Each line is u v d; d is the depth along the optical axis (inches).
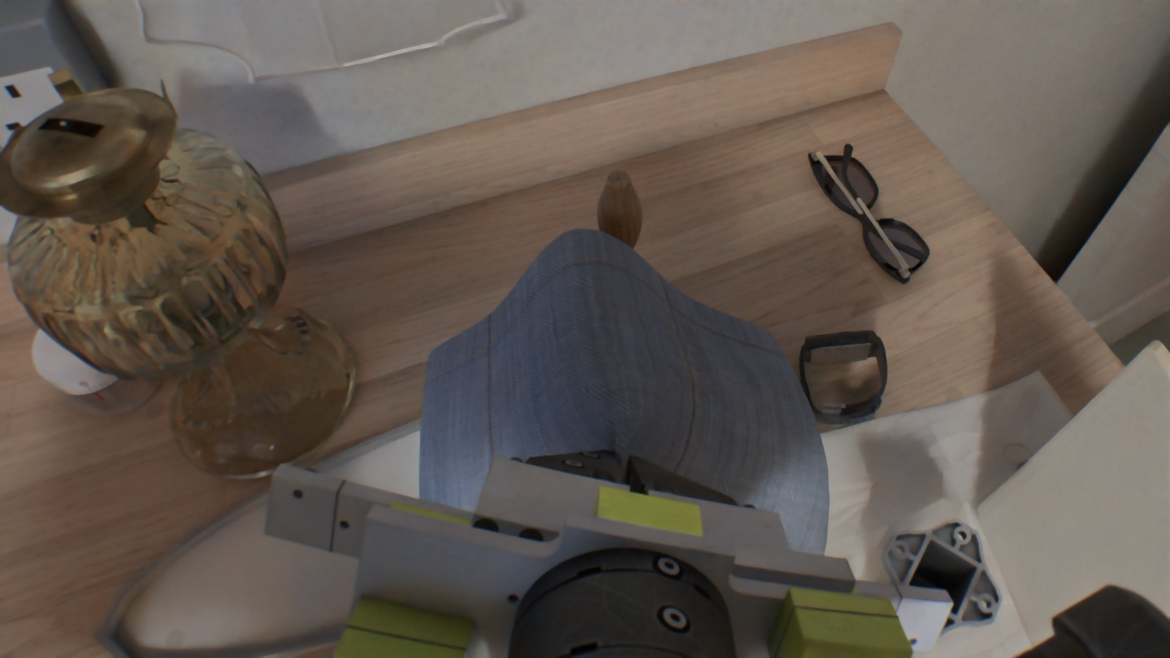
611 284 13.45
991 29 30.64
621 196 15.77
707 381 14.26
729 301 21.24
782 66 24.93
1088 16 33.66
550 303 13.41
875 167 25.53
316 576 14.81
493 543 6.83
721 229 23.05
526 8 19.87
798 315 21.11
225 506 15.62
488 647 6.93
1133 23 36.31
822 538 15.04
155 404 17.05
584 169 24.07
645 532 7.06
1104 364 20.67
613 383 11.42
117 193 10.65
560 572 6.71
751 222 23.35
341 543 7.43
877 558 16.43
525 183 23.27
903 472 17.99
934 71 30.86
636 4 21.51
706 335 15.92
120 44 15.17
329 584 14.74
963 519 17.21
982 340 20.98
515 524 7.20
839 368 20.01
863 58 26.60
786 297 21.51
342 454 16.45
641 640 5.71
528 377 13.11
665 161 24.83
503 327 14.91
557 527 7.32
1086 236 57.71
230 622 13.90
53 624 13.36
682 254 22.25
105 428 16.43
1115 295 51.09
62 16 13.79
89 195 10.26
